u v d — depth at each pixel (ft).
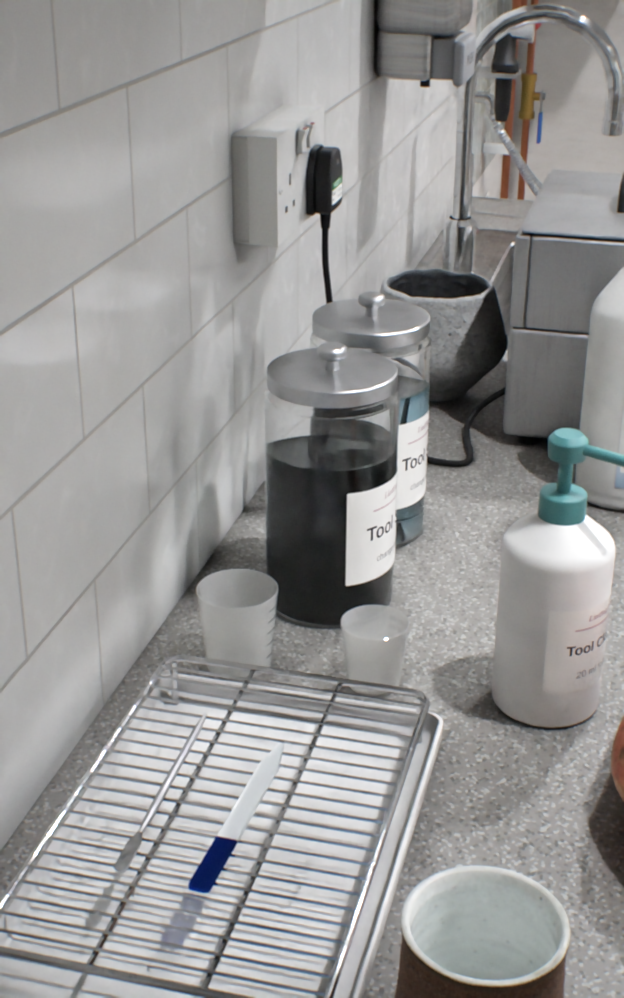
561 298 4.177
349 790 2.607
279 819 2.526
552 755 2.928
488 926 2.254
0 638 2.516
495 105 6.919
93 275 2.737
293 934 2.263
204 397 3.512
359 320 3.595
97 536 2.916
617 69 5.590
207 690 3.085
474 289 4.831
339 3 4.387
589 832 2.700
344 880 2.553
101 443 2.878
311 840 2.476
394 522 3.393
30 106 2.389
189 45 3.114
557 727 3.013
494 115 7.280
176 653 3.282
